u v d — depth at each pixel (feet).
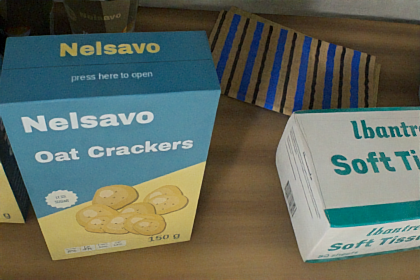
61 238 1.103
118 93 0.763
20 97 0.726
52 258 1.179
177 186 1.035
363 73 1.835
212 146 1.507
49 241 1.102
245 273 1.252
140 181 0.983
